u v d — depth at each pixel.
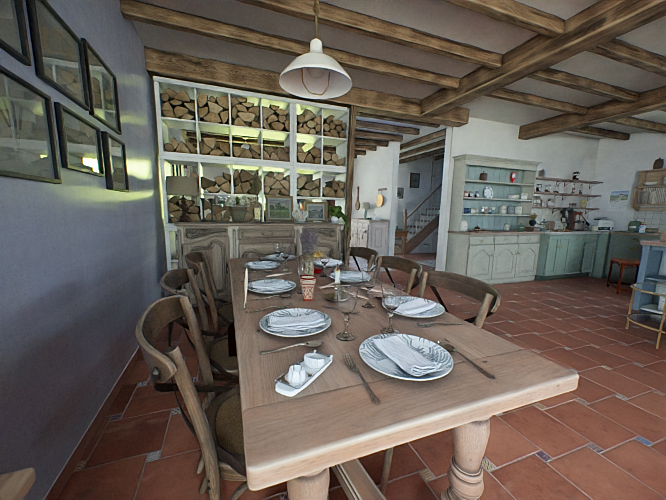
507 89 3.662
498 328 3.038
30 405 1.059
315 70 1.451
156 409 1.723
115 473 1.312
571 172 5.886
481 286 1.353
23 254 1.047
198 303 1.596
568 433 1.607
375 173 7.110
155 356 0.659
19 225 1.033
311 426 0.587
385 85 3.639
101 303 1.670
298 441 0.549
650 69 2.928
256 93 3.352
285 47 2.662
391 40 2.487
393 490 1.255
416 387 0.724
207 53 2.982
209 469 0.808
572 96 3.890
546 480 1.322
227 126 3.338
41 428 1.116
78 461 1.361
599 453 1.482
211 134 6.205
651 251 3.467
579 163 5.931
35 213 1.121
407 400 0.674
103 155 1.771
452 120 4.287
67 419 1.291
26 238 1.066
